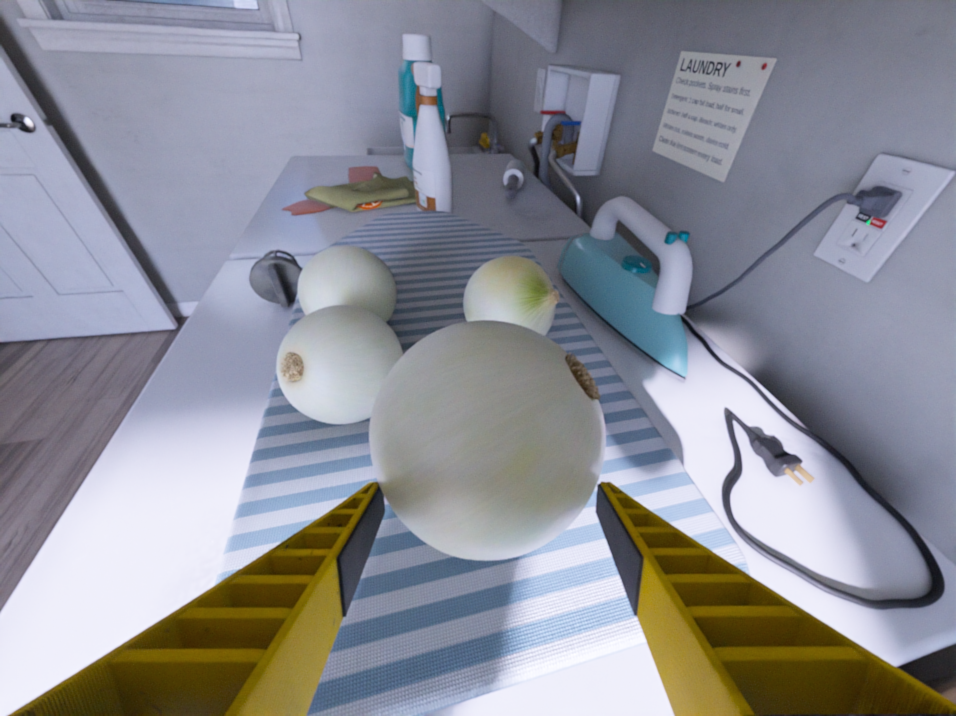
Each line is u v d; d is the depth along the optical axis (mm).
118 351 1853
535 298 297
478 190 959
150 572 270
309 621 81
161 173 1664
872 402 421
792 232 400
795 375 503
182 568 272
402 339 358
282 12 1421
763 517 322
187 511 304
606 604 197
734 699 60
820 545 306
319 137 1715
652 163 727
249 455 346
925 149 355
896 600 272
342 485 242
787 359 511
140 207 1727
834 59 416
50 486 1314
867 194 371
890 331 397
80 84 1429
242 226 1879
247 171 1734
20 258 1633
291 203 832
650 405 416
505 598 197
